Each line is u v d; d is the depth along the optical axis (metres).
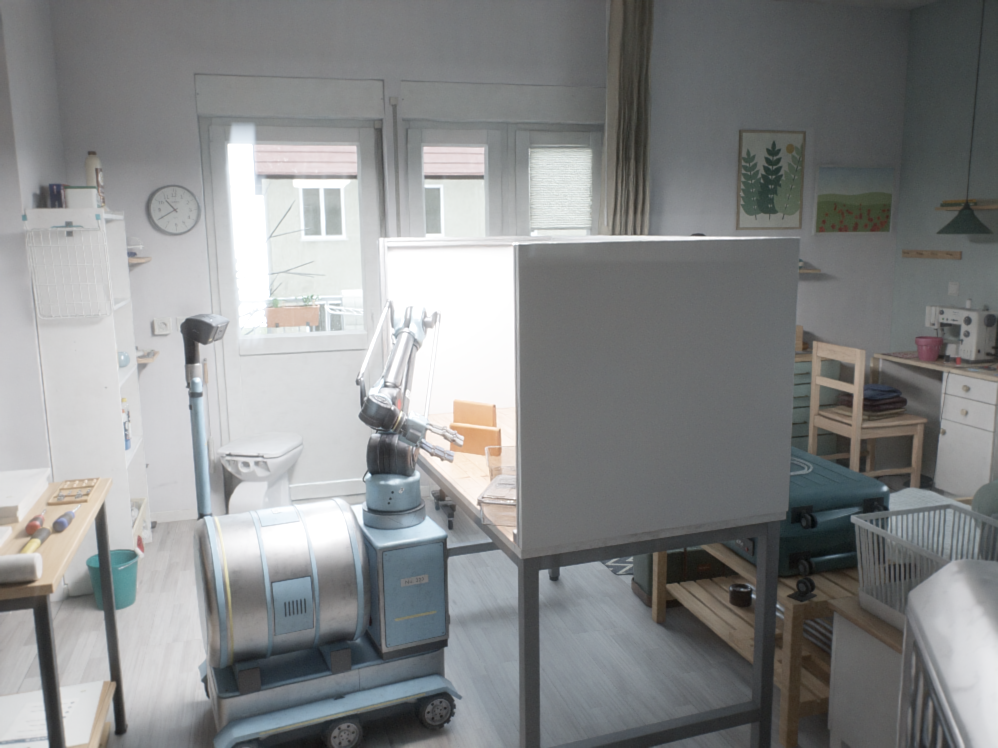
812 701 2.534
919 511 2.452
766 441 2.198
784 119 5.237
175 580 3.817
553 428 1.989
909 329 5.531
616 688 2.873
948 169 5.145
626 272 1.990
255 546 2.434
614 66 4.666
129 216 4.314
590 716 2.711
